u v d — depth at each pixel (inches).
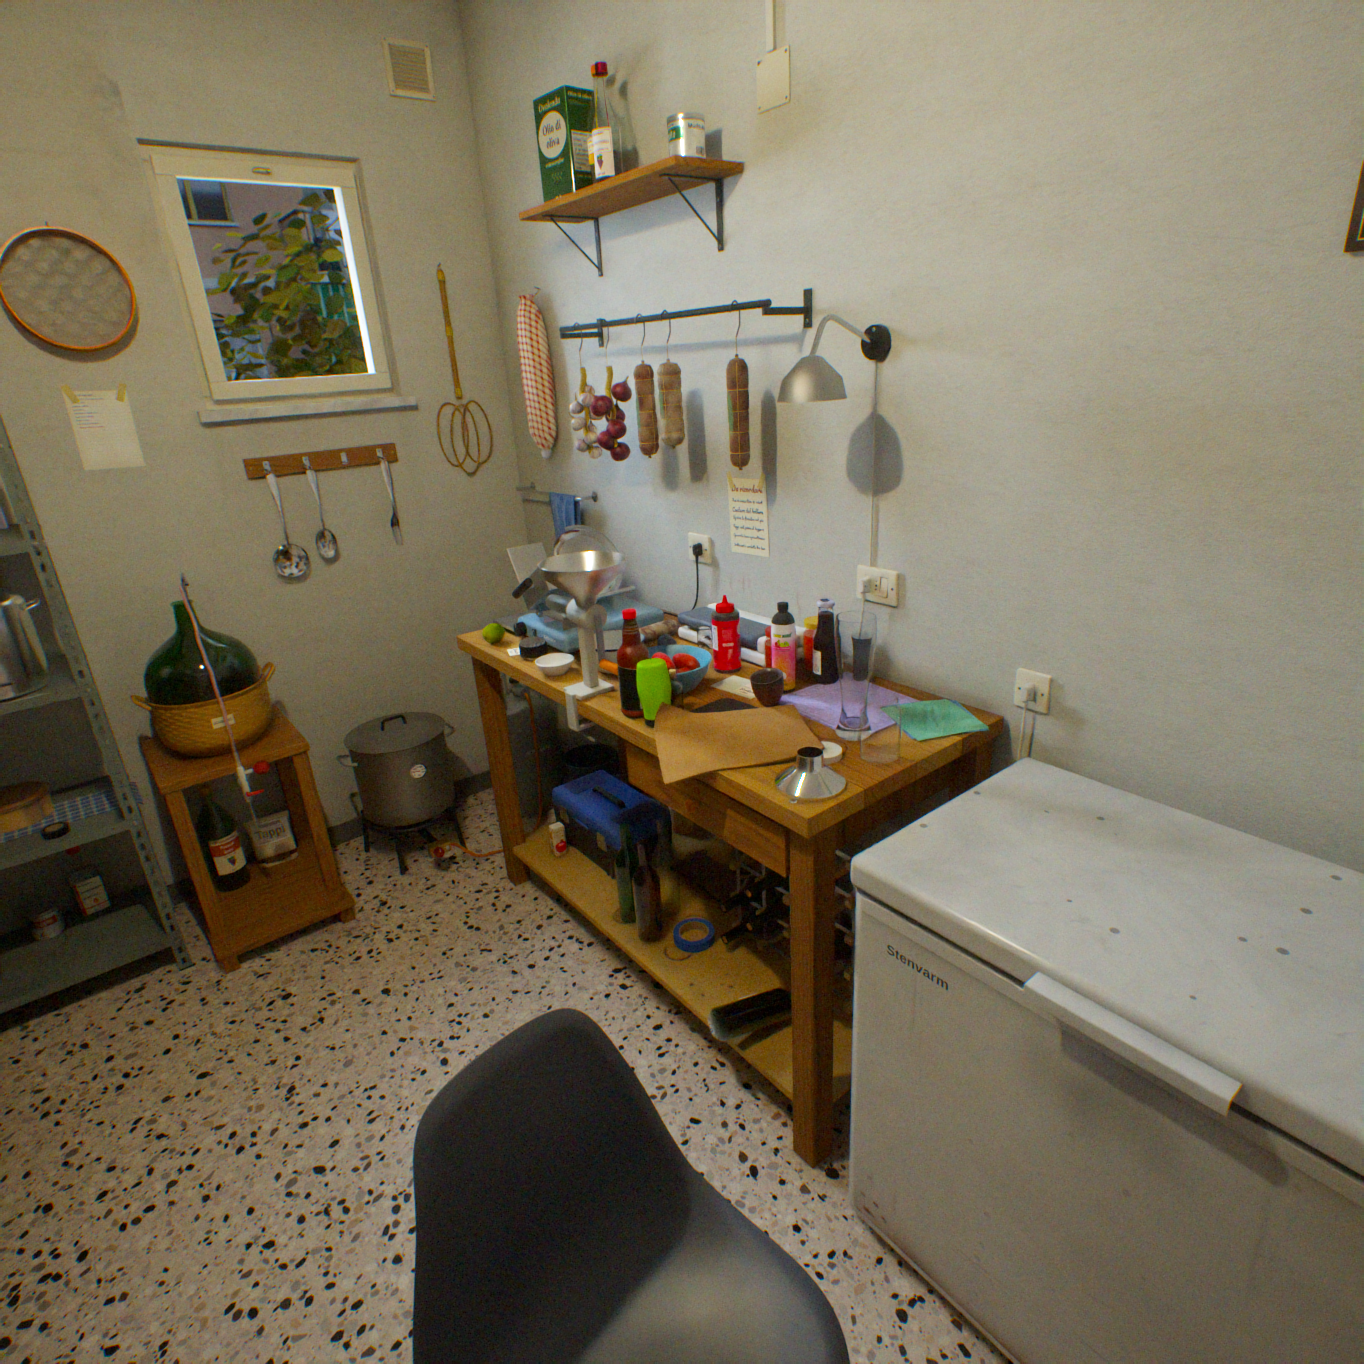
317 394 105.11
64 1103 78.99
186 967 96.32
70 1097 79.62
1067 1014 40.07
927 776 67.54
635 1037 82.50
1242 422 48.79
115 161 85.82
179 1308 60.69
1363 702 47.87
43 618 92.04
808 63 65.21
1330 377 45.00
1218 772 55.36
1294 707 50.74
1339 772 49.79
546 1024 40.31
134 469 93.67
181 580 91.40
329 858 103.30
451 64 103.04
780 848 58.89
